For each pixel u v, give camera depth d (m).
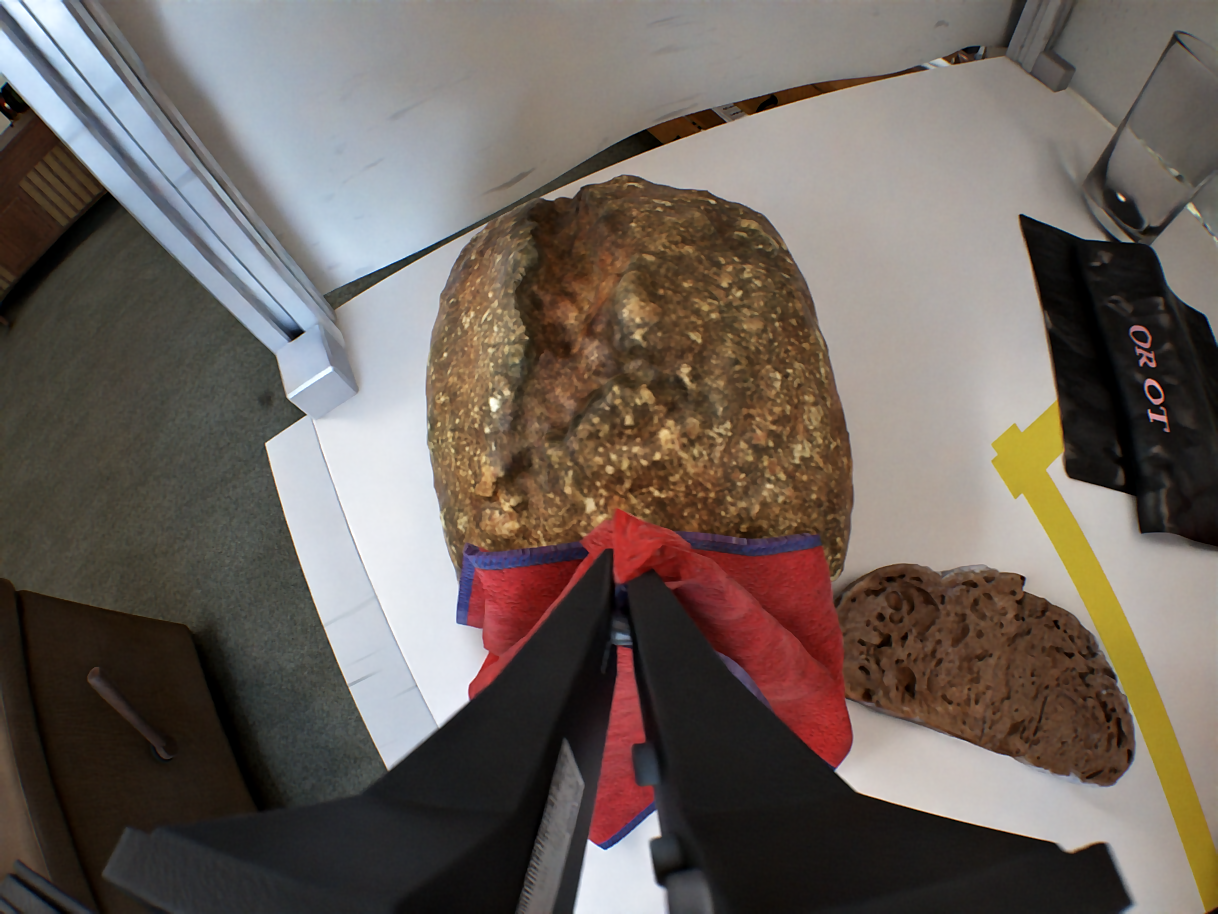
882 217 0.256
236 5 0.122
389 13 0.156
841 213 0.258
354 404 0.249
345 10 0.146
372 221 0.246
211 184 0.151
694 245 0.158
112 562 1.192
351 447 0.242
